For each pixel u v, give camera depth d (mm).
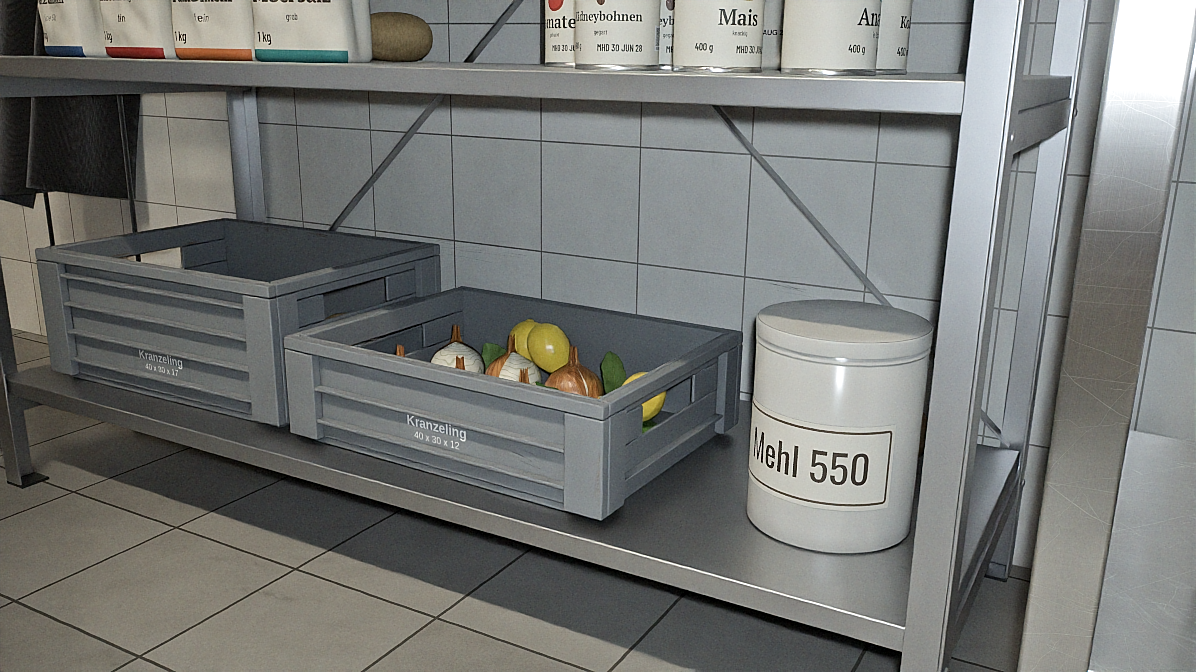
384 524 1244
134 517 1251
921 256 1137
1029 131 750
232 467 1406
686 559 858
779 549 878
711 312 1283
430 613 1048
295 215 1604
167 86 1439
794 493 869
